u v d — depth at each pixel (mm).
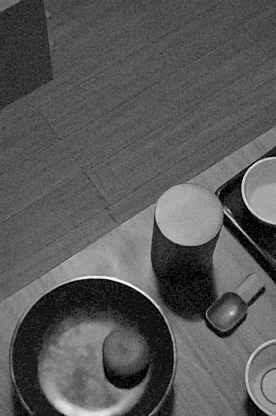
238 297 1023
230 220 1054
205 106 1981
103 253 1055
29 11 1730
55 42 2046
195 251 936
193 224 931
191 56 2038
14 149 1922
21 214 1856
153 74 2014
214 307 1023
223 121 1965
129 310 998
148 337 992
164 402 980
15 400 977
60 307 994
